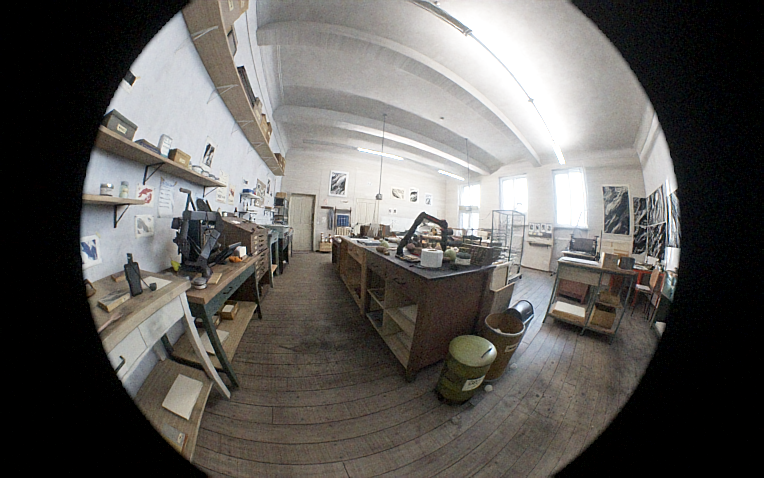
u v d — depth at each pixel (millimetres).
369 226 3706
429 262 1086
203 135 835
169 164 411
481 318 1170
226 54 390
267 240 2204
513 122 2615
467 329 1150
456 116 3101
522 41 632
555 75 817
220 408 282
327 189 6032
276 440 275
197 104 559
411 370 898
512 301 2151
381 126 3775
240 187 2061
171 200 606
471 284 1086
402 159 5007
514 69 1223
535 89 1383
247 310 1266
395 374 1005
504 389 644
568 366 503
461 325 1100
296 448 271
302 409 567
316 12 709
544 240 3788
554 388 399
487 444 255
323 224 6074
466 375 628
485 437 311
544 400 358
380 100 2899
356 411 635
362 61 1790
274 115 2740
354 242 2250
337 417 566
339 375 950
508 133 2781
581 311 941
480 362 618
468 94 2013
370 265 1691
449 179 8059
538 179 3899
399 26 1053
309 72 1919
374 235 3112
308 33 941
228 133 1300
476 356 665
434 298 938
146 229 346
